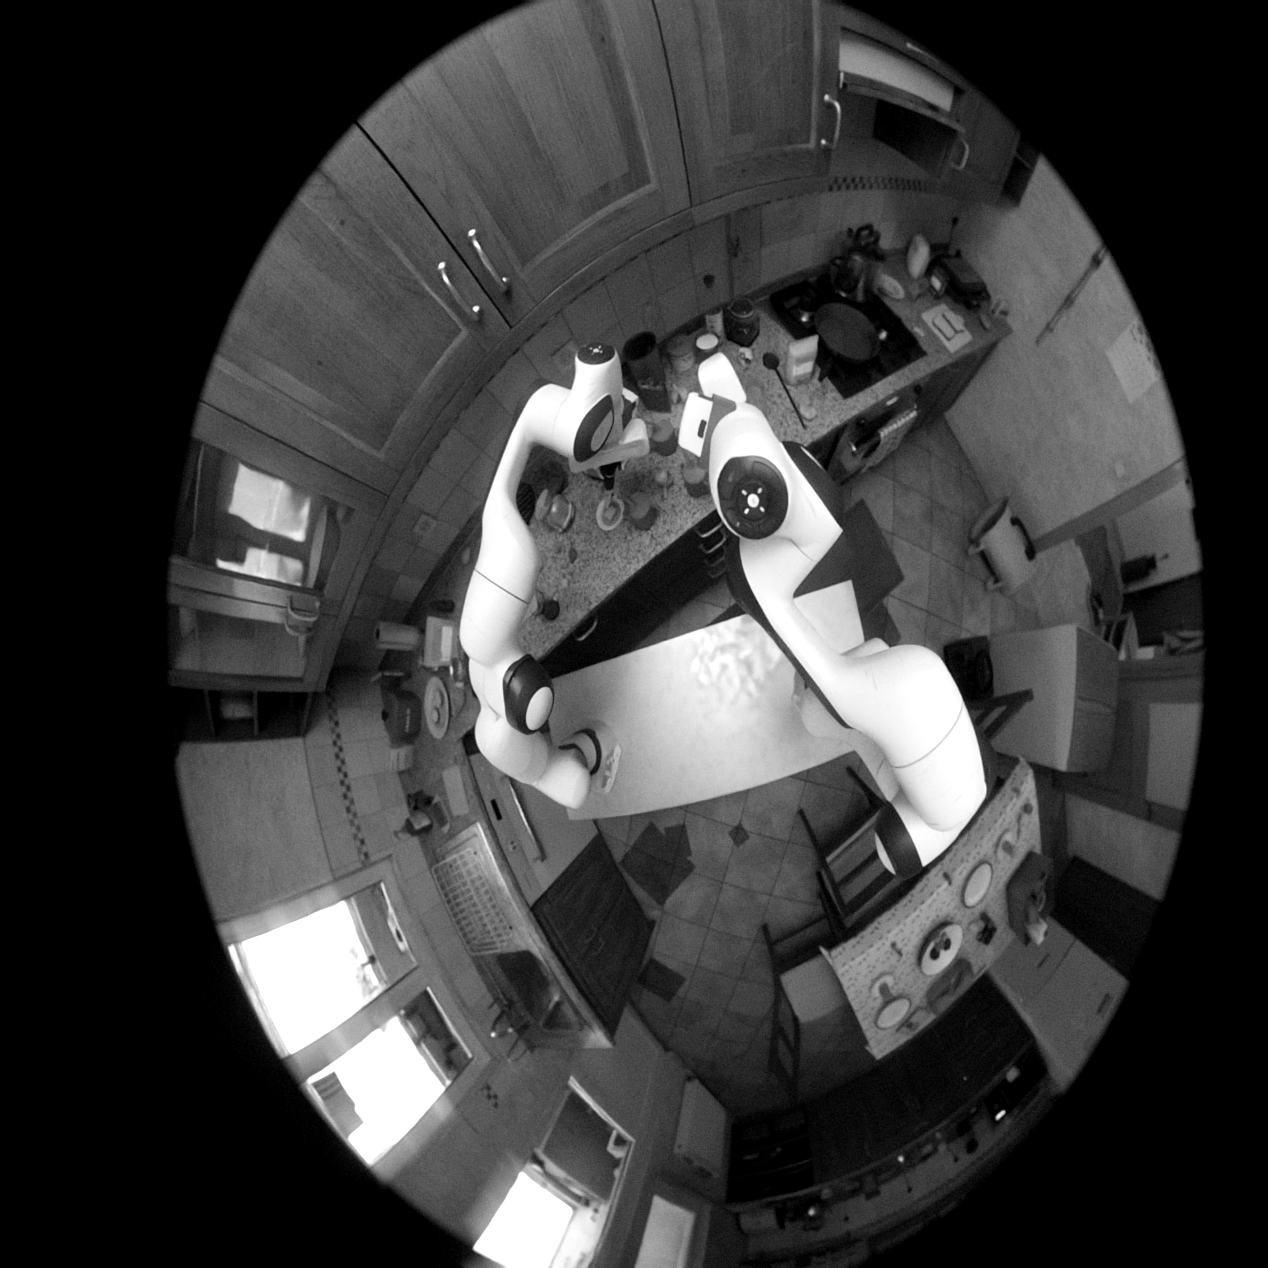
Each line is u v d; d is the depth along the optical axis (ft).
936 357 2.435
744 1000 5.021
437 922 2.788
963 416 4.394
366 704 3.155
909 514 5.126
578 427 1.373
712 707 3.281
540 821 4.203
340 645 2.580
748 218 1.902
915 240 2.053
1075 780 2.874
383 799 2.886
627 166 0.762
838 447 3.247
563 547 3.097
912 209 1.737
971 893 2.334
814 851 5.096
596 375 1.324
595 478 3.086
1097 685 1.826
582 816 3.466
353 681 3.002
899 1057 3.497
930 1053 2.939
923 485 5.076
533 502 3.156
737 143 0.767
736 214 1.836
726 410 1.064
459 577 3.407
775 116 0.598
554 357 2.378
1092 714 1.835
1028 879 1.845
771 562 1.112
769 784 5.363
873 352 2.401
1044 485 2.894
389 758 2.947
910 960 2.453
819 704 1.921
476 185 0.489
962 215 1.529
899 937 2.543
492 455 2.825
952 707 0.723
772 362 2.816
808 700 1.987
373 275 0.441
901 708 0.814
